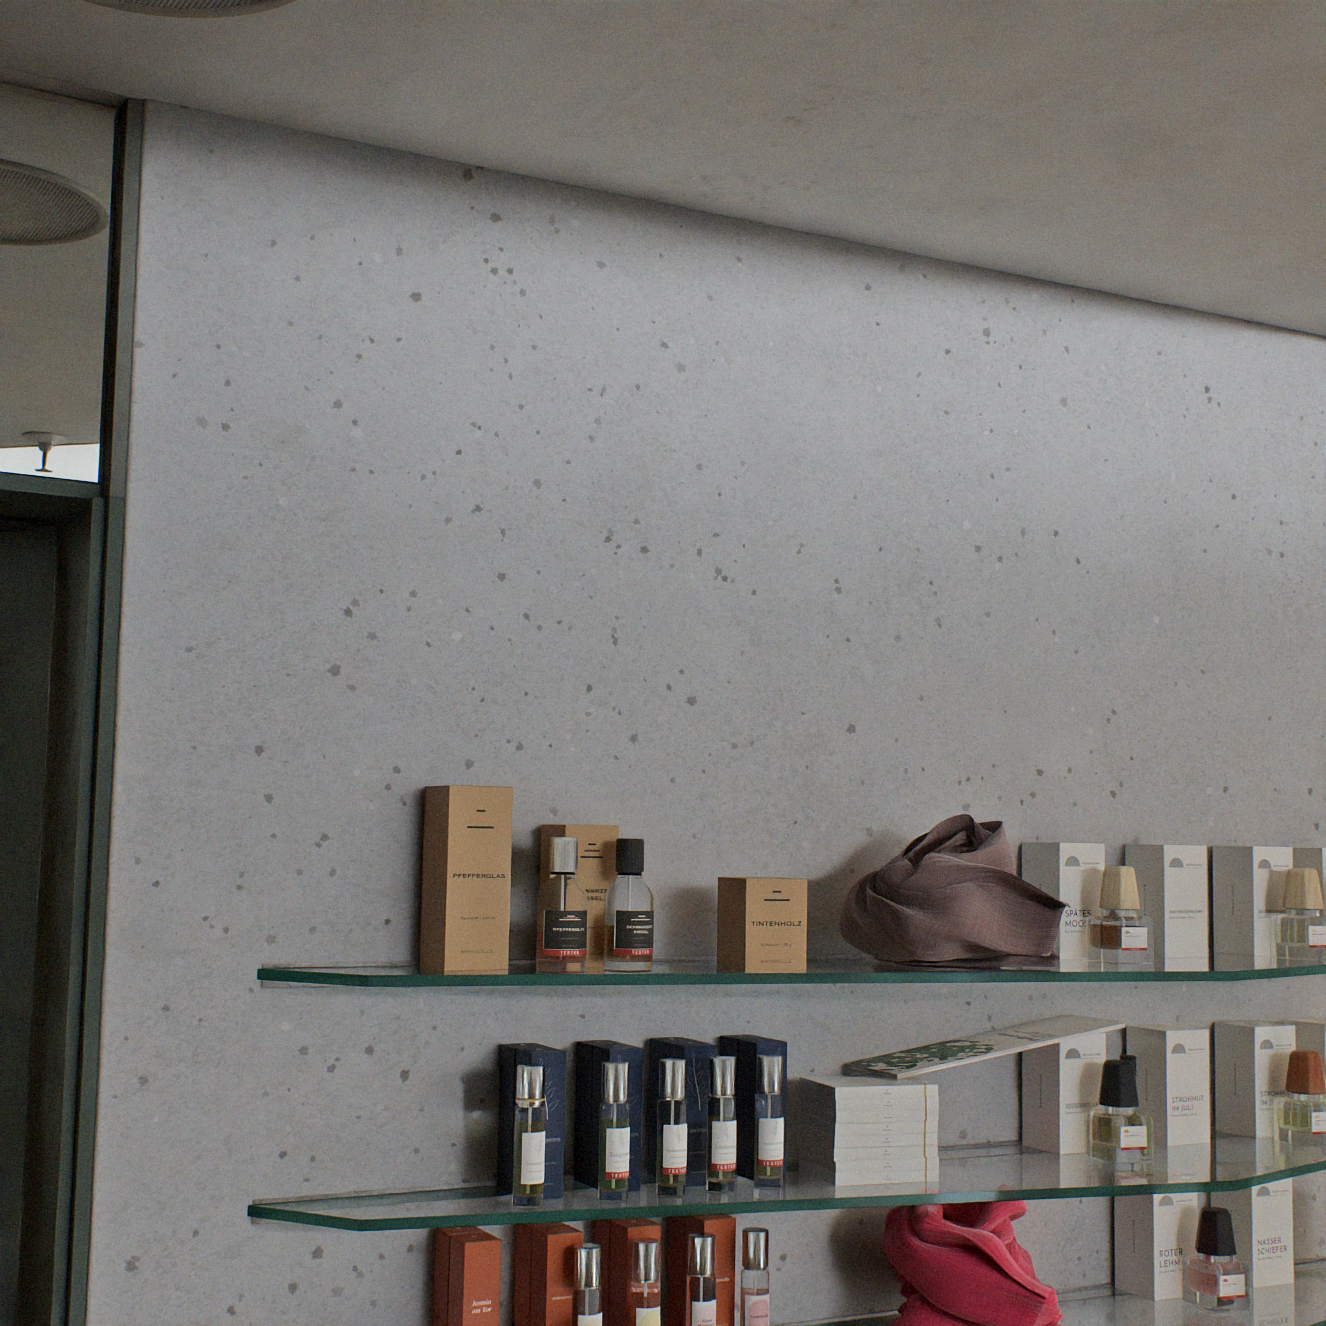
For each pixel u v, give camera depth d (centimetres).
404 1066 165.6
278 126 166.7
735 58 150.3
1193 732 213.5
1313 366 227.4
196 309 161.9
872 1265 187.3
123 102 161.9
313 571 165.1
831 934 188.0
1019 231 191.5
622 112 161.9
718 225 188.1
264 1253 158.4
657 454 182.7
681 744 181.5
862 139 167.1
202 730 159.3
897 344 197.6
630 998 176.7
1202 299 214.1
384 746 167.0
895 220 188.7
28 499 159.3
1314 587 224.6
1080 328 210.0
